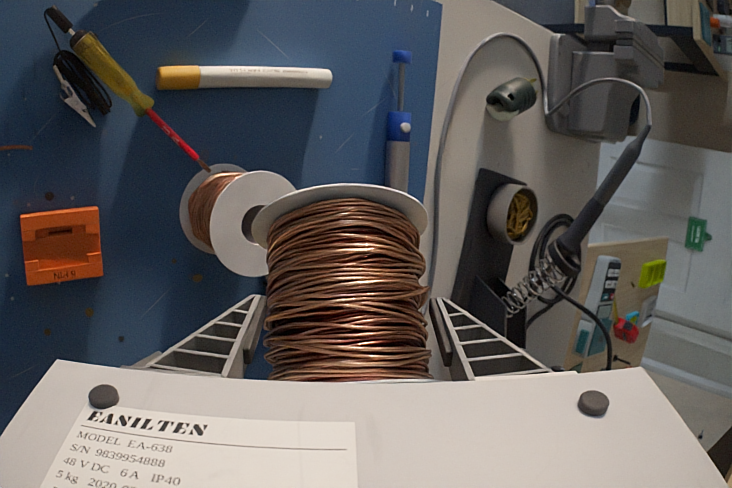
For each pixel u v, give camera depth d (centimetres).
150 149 30.7
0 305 25.4
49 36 24.2
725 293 173.1
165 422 7.3
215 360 11.8
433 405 8.2
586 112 56.6
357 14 38.4
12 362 26.4
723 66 160.0
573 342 87.5
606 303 87.5
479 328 14.0
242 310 15.1
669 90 205.3
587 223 44.4
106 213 29.6
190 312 35.0
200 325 35.7
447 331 14.0
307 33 36.1
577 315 85.9
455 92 46.8
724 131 183.7
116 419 7.2
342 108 39.6
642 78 52.1
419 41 43.1
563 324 72.1
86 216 27.6
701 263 182.5
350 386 8.7
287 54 35.5
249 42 33.4
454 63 46.7
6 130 23.8
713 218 176.5
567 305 71.6
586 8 54.7
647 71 51.7
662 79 55.7
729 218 169.9
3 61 22.4
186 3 29.6
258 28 33.5
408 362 14.7
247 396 8.3
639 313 107.9
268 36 34.2
